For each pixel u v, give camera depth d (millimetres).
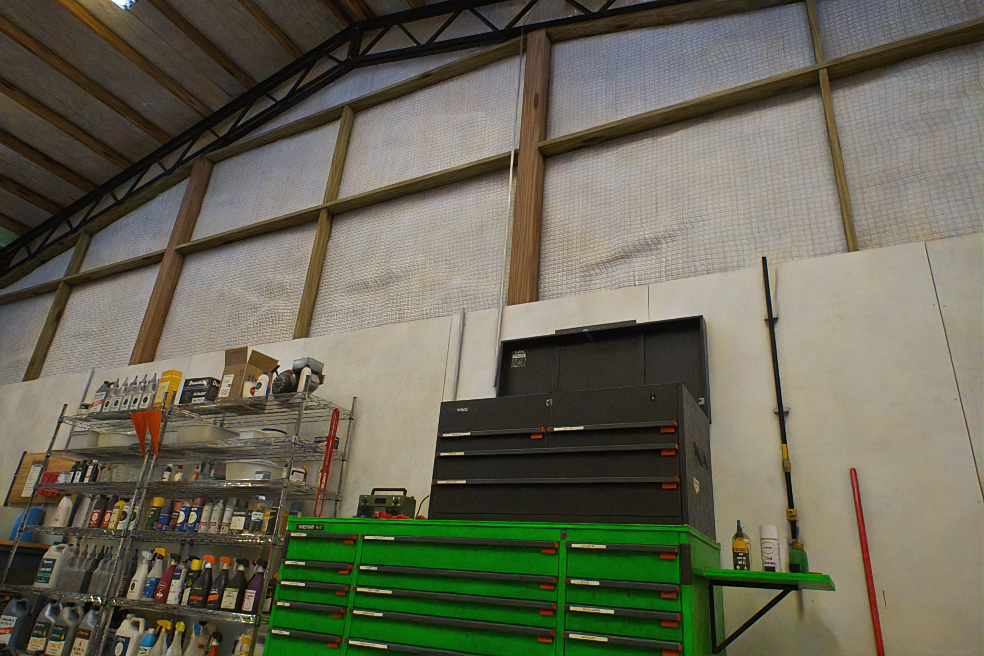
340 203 4920
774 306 2974
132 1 5278
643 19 4193
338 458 3888
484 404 2781
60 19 5572
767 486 2688
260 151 6004
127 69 6054
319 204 5221
